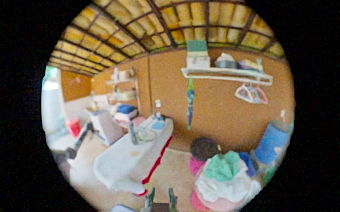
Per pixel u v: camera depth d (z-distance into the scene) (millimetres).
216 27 633
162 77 1285
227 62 654
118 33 822
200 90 1128
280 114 590
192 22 690
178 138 1503
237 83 888
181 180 978
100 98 2282
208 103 1133
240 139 1042
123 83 1647
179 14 589
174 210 64
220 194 269
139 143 772
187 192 755
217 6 359
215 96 1067
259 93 755
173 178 1027
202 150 993
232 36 694
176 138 1520
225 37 813
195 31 841
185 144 1485
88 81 2309
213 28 677
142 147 741
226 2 262
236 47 788
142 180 595
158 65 1250
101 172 373
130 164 519
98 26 574
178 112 1352
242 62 604
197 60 819
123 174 416
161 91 1360
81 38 596
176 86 1244
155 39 1059
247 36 561
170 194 124
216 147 968
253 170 582
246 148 1016
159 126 1144
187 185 874
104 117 1568
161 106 1440
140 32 882
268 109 720
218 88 1021
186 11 525
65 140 1281
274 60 499
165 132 1102
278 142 400
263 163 542
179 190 803
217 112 1112
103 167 428
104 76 1900
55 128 1372
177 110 1349
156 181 971
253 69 564
